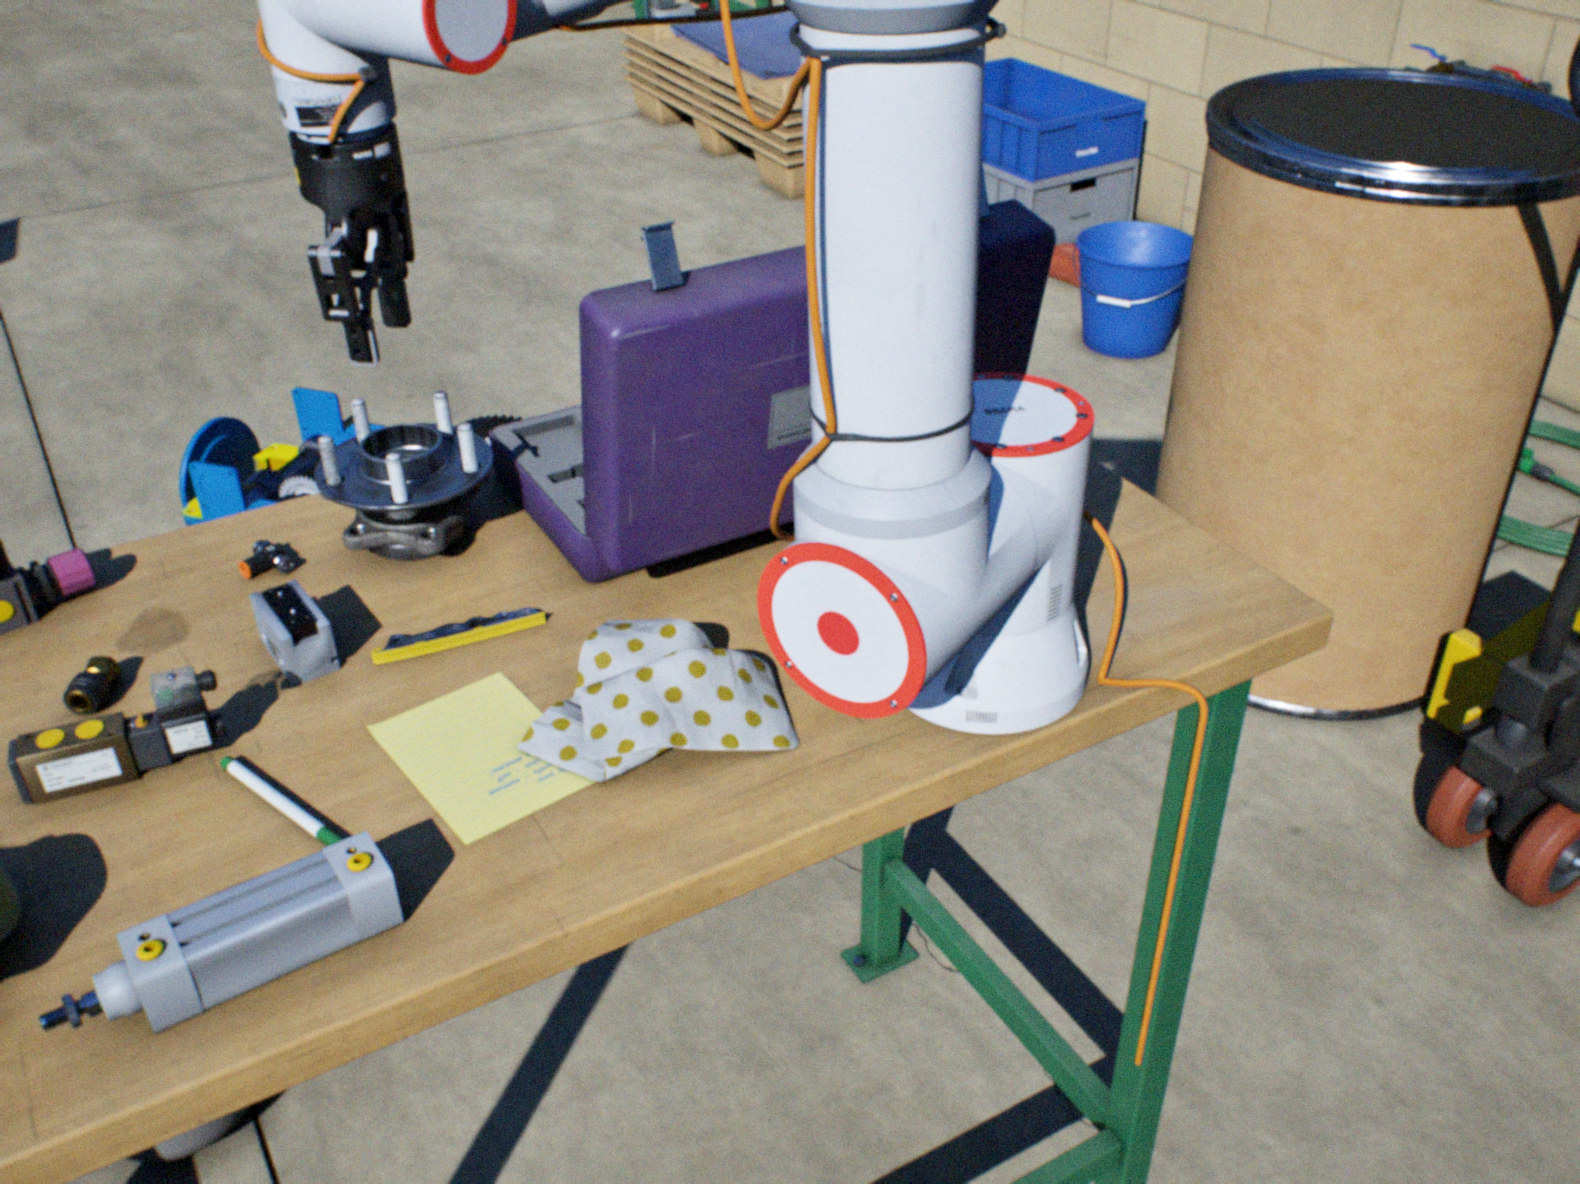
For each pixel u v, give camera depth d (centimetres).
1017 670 98.8
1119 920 203.6
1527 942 199.5
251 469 270.5
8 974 83.5
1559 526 289.6
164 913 87.3
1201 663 107.1
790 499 114.2
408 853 91.4
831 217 72.7
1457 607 234.1
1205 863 129.5
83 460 318.1
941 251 72.9
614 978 195.7
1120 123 407.2
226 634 111.3
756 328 101.1
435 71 588.3
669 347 98.2
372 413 335.6
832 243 73.4
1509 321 202.4
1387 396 207.5
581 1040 187.3
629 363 97.3
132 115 539.9
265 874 83.8
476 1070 183.5
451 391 344.8
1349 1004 191.0
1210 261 219.0
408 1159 173.0
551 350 363.5
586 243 425.3
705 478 107.9
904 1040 186.8
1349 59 356.0
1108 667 106.8
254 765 98.6
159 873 90.1
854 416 77.9
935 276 73.5
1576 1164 171.0
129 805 95.3
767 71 463.6
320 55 96.7
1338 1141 173.9
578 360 358.5
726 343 100.6
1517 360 207.5
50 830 93.4
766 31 504.4
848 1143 174.3
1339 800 223.6
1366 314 202.1
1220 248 215.6
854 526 80.2
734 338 100.7
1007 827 219.4
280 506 127.3
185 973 78.8
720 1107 178.7
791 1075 182.5
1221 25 387.8
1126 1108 148.6
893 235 71.8
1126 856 214.0
